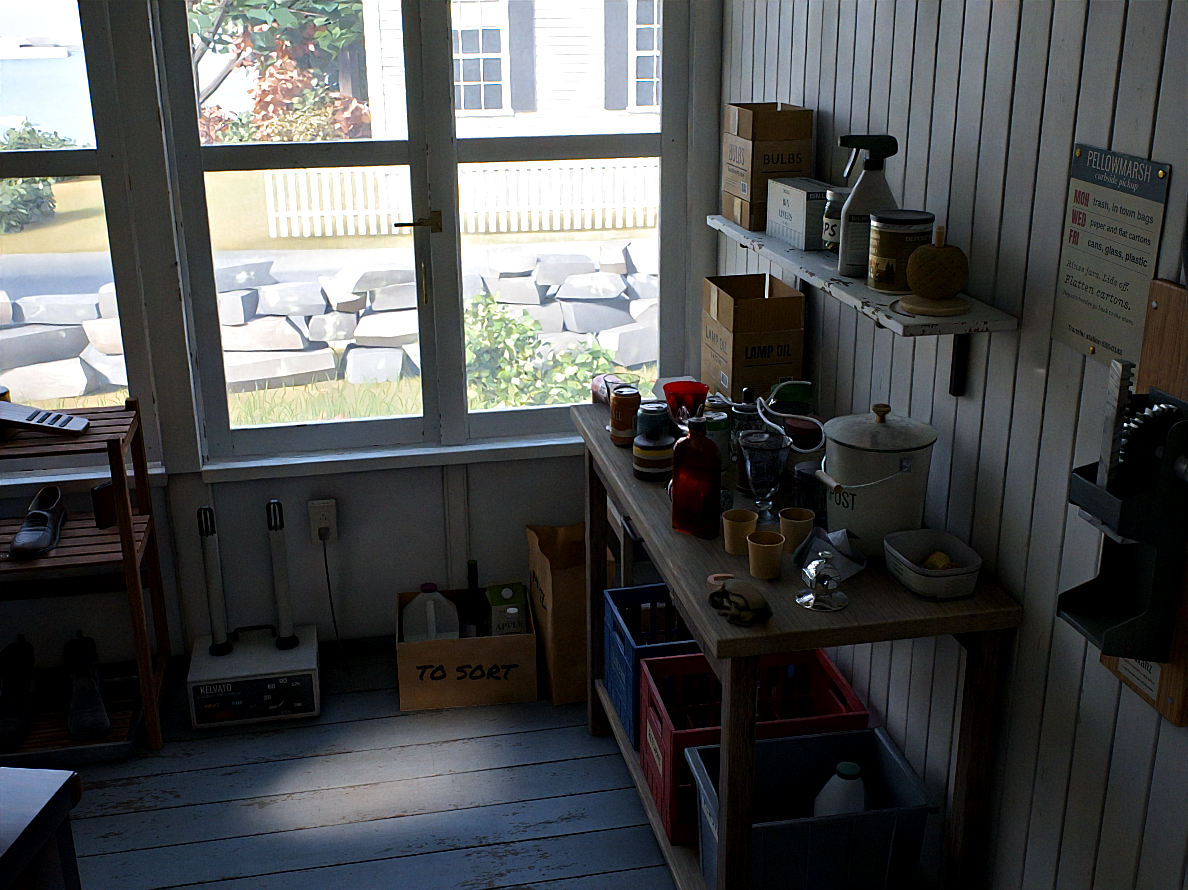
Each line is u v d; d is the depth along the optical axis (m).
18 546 3.036
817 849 2.246
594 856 2.808
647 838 2.866
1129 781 1.774
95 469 3.381
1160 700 1.656
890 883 2.305
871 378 2.545
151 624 3.544
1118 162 1.691
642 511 2.405
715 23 3.317
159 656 3.452
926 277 1.972
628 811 2.962
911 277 1.997
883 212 2.151
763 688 2.846
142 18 3.004
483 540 3.663
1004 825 2.136
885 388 2.478
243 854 2.823
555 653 3.353
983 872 2.224
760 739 2.537
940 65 2.163
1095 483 1.653
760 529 2.320
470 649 3.351
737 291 3.002
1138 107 1.646
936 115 2.191
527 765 3.142
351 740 3.253
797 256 2.443
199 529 3.271
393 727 3.310
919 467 2.154
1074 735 1.907
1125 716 1.771
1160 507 1.555
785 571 2.151
